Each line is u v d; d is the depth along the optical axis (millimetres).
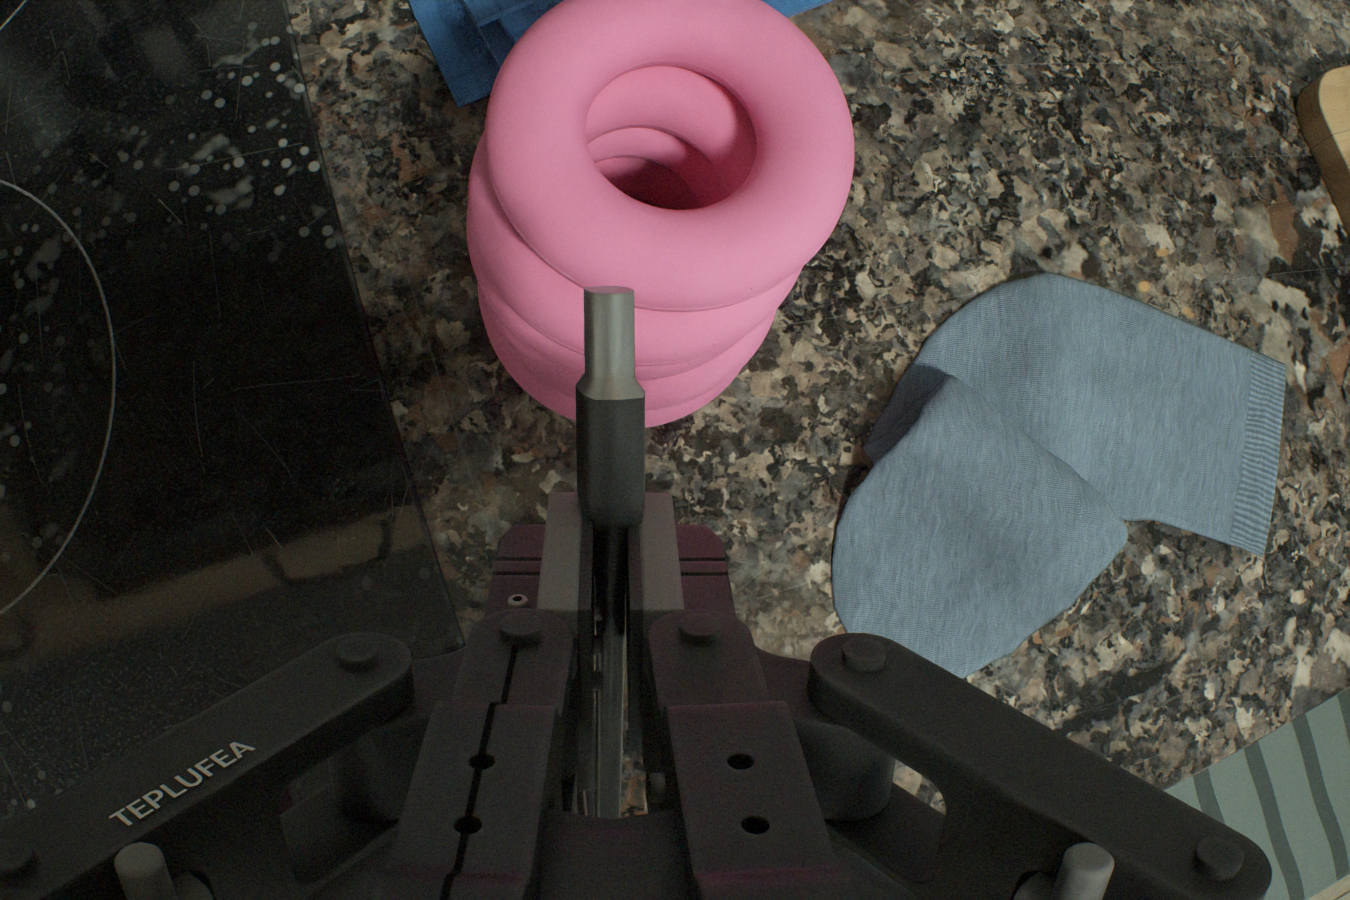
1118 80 368
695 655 129
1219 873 92
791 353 338
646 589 145
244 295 315
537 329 238
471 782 100
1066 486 311
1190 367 350
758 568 327
